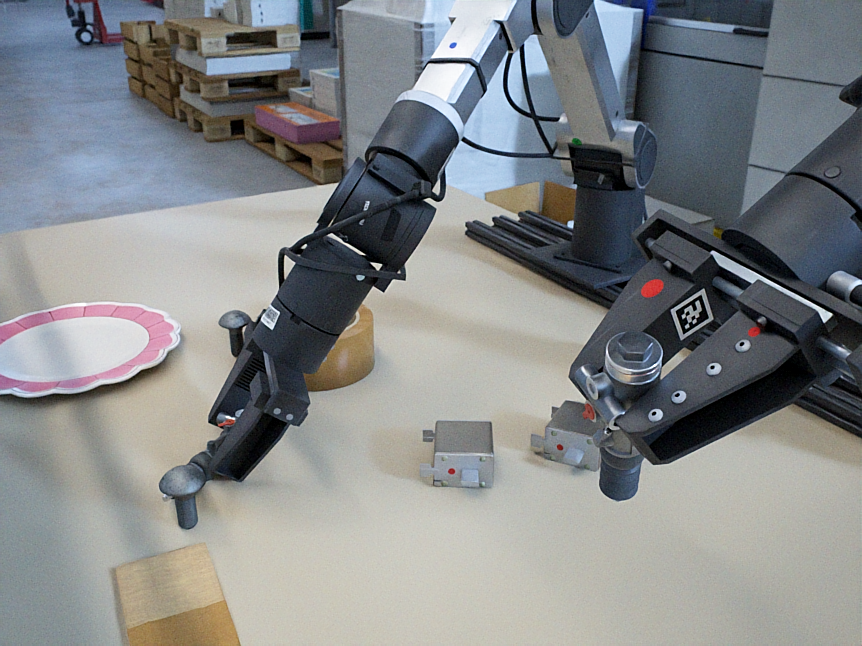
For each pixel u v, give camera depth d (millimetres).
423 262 1086
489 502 631
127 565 563
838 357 328
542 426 727
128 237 1177
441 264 1080
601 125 898
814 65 2331
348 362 782
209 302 971
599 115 884
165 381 801
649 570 564
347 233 616
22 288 1010
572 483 653
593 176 965
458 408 755
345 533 599
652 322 388
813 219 355
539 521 611
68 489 647
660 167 3502
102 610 532
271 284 1020
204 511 622
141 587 544
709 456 686
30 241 1162
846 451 692
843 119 2307
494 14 677
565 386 791
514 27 685
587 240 990
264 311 716
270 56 5178
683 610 531
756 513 619
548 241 1097
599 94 858
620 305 408
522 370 820
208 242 1157
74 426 729
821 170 364
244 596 542
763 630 515
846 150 363
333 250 624
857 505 627
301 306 623
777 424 730
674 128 3391
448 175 3167
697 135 3295
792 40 2362
